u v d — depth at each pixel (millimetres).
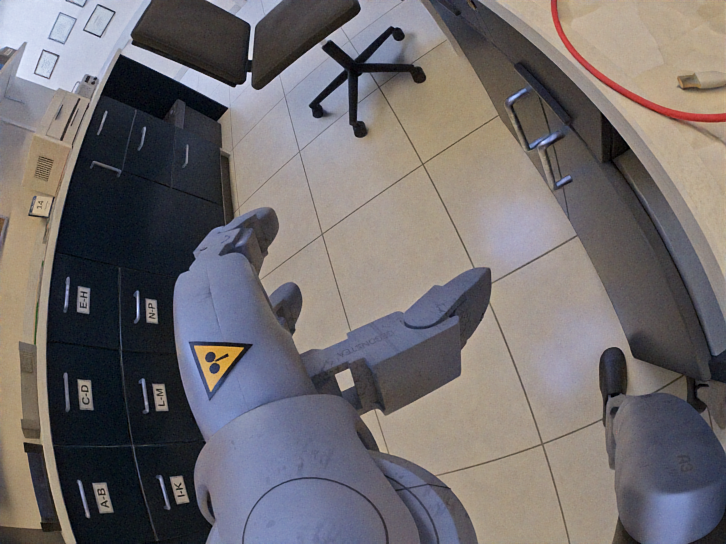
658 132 129
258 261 174
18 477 600
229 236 164
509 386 817
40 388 604
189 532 742
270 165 1594
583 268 759
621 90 140
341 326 1168
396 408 119
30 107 1156
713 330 183
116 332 905
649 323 341
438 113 1094
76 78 2421
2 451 595
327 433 69
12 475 581
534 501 695
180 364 96
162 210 1275
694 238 126
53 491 487
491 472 786
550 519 653
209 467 66
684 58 114
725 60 92
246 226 195
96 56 2349
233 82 963
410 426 954
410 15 1263
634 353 545
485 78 615
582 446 666
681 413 184
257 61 992
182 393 1002
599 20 151
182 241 1300
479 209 957
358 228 1203
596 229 448
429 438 912
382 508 52
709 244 110
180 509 769
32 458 659
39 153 935
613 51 145
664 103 126
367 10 1444
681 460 134
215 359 92
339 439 68
